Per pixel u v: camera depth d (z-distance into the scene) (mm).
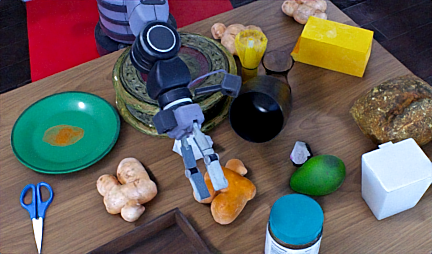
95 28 1512
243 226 990
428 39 2487
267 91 1027
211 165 781
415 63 2388
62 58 1507
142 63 833
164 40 815
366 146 1101
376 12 2607
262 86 1039
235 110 1096
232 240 972
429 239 968
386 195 922
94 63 1255
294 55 1245
